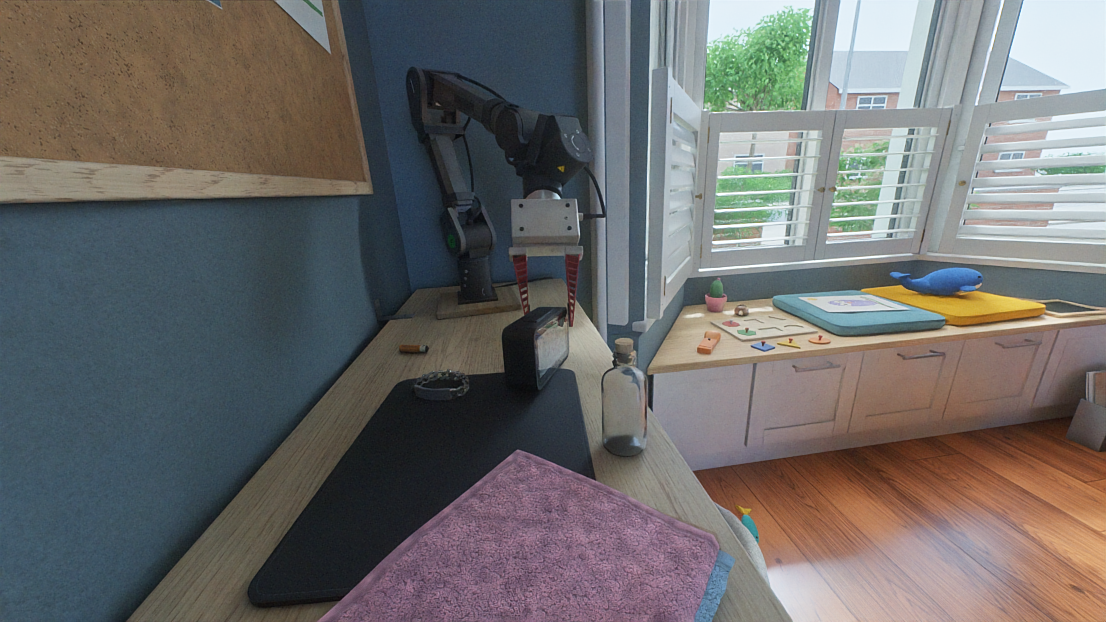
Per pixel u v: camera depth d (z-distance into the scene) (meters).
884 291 1.708
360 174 0.684
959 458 1.428
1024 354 1.468
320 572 0.243
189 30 0.322
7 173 0.191
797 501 1.271
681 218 1.376
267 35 0.435
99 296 0.247
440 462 0.337
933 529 1.149
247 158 0.382
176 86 0.304
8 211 0.206
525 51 0.895
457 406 0.424
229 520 0.291
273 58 0.443
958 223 1.759
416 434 0.378
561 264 1.055
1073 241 1.606
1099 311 1.466
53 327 0.221
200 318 0.325
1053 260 1.585
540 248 0.556
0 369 0.197
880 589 0.990
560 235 0.539
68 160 0.223
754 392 1.325
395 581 0.211
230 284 0.363
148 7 0.285
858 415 1.424
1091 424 1.437
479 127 0.927
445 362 0.547
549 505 0.255
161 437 0.281
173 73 0.302
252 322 0.389
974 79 1.690
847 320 1.388
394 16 0.840
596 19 0.802
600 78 0.835
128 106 0.263
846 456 1.464
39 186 0.204
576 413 0.401
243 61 0.389
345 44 0.654
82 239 0.240
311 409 0.484
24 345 0.207
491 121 0.609
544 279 1.018
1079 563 1.032
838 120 1.616
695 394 1.290
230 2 0.377
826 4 1.577
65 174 0.217
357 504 0.295
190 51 0.321
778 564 1.066
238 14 0.387
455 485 0.310
